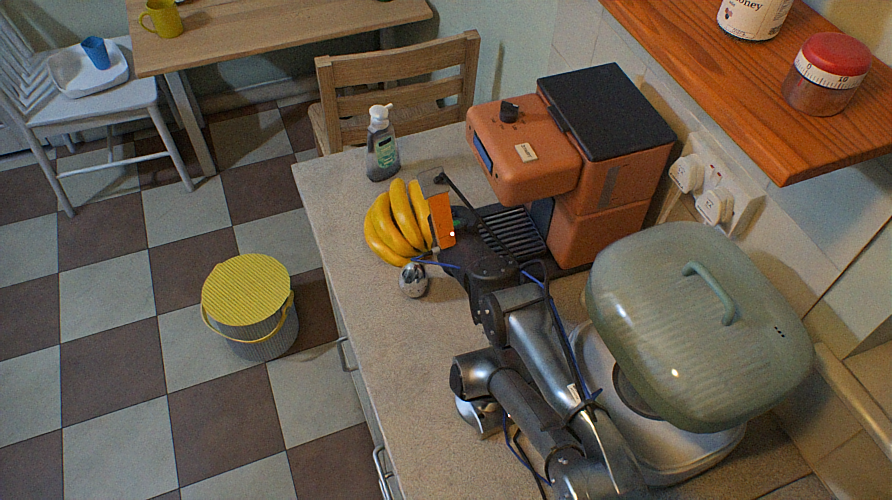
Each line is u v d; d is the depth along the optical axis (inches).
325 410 76.66
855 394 32.49
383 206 46.39
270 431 74.93
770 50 27.10
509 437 38.63
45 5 87.37
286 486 71.06
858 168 29.22
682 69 26.27
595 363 39.05
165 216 95.09
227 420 75.68
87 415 75.76
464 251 34.15
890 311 30.11
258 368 79.94
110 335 82.49
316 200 50.28
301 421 75.76
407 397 40.13
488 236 46.84
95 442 73.77
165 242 92.05
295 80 110.61
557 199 42.37
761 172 35.02
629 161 37.70
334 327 83.78
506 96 66.47
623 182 39.16
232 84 107.29
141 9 77.46
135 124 105.48
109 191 98.01
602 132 37.70
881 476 33.03
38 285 87.09
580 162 37.21
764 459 38.05
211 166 98.92
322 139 80.02
